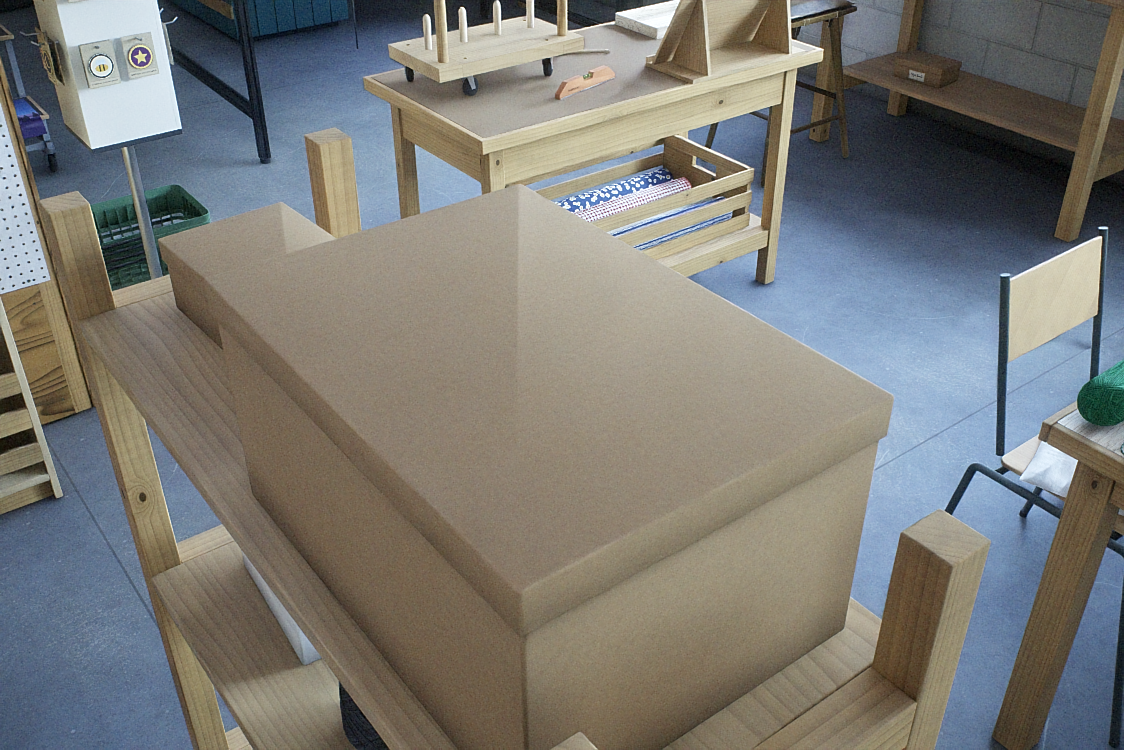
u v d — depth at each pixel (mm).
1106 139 4006
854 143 4737
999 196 4284
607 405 672
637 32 3428
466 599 605
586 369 705
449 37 3038
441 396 680
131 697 2253
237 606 1306
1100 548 1864
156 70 2746
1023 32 4485
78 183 4404
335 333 742
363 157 4617
